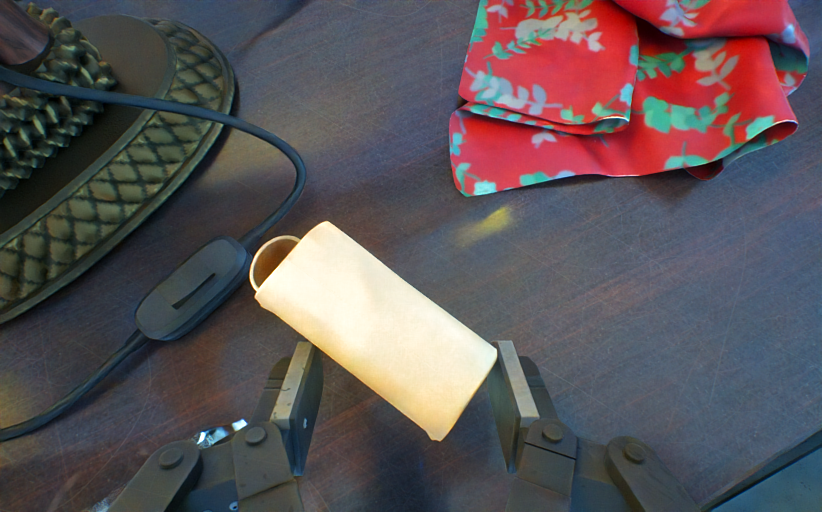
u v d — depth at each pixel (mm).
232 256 225
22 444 213
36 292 226
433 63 284
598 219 255
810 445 493
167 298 211
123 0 293
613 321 237
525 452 108
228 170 258
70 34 204
